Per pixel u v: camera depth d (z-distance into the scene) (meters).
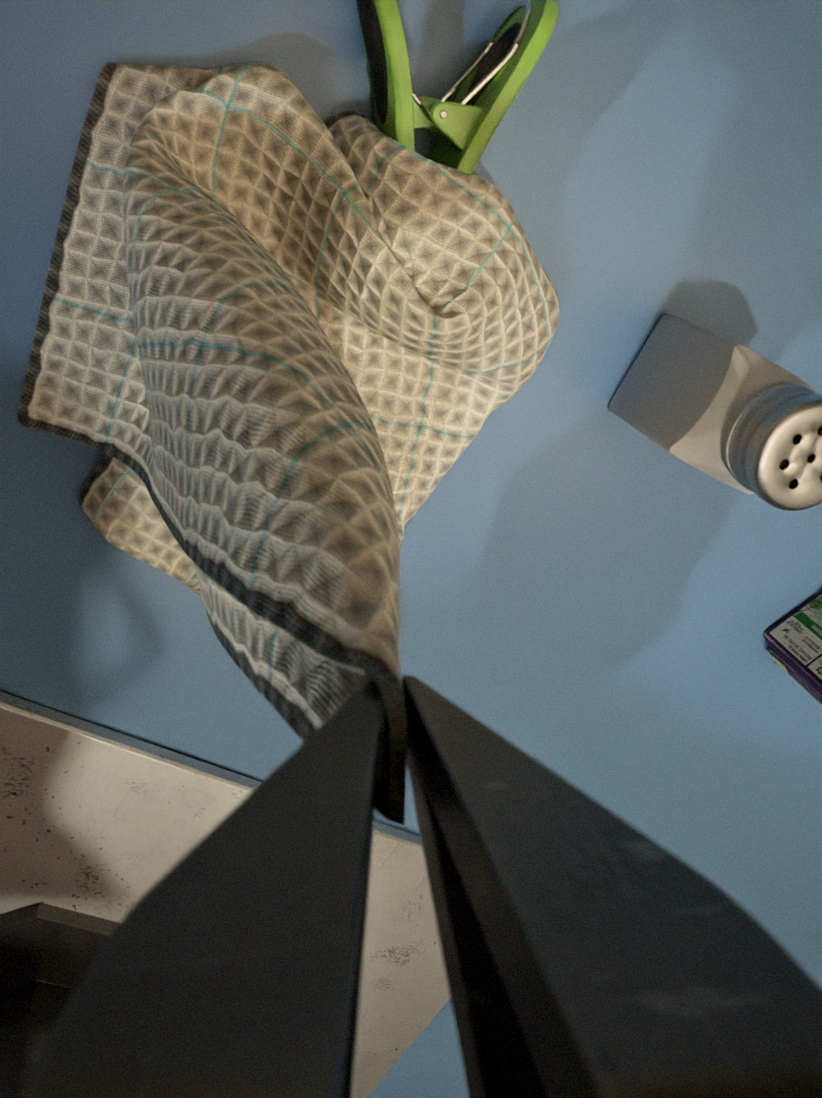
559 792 0.091
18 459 0.329
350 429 0.175
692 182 0.338
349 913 0.071
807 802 0.516
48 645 0.365
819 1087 0.055
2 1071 0.381
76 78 0.279
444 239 0.282
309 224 0.286
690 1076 0.055
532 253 0.303
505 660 0.420
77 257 0.300
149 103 0.279
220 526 0.174
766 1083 0.055
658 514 0.403
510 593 0.404
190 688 0.389
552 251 0.338
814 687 0.414
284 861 0.078
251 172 0.285
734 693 0.464
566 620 0.418
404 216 0.277
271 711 0.404
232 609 0.175
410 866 0.453
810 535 0.428
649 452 0.387
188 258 0.215
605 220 0.337
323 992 0.062
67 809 0.391
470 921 0.099
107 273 0.305
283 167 0.279
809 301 0.371
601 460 0.384
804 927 0.572
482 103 0.277
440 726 0.107
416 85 0.302
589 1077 0.056
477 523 0.384
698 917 0.071
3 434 0.323
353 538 0.142
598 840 0.082
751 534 0.419
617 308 0.354
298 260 0.303
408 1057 0.541
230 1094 0.053
